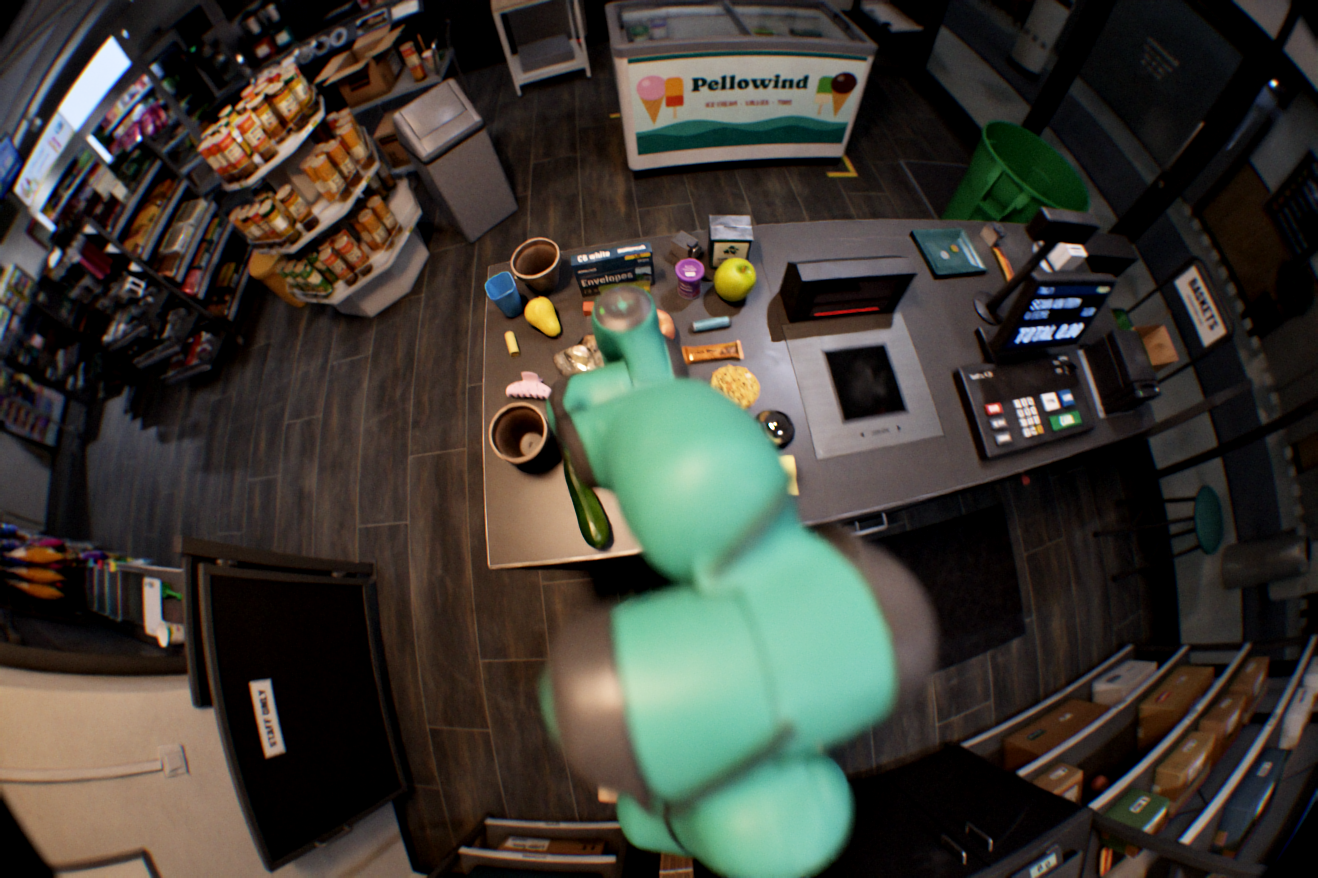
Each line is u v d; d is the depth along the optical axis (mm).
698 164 2293
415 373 2002
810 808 168
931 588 1557
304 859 684
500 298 894
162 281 1441
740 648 180
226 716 656
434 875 823
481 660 1557
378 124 2882
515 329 977
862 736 1380
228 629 802
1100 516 1568
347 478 1837
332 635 1248
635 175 2318
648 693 172
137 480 1897
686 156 2202
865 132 2480
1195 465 1159
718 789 163
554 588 1650
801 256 1009
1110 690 1072
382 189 1933
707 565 212
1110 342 781
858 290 860
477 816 1312
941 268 982
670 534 213
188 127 1968
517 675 1535
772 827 162
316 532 1752
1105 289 638
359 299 1972
